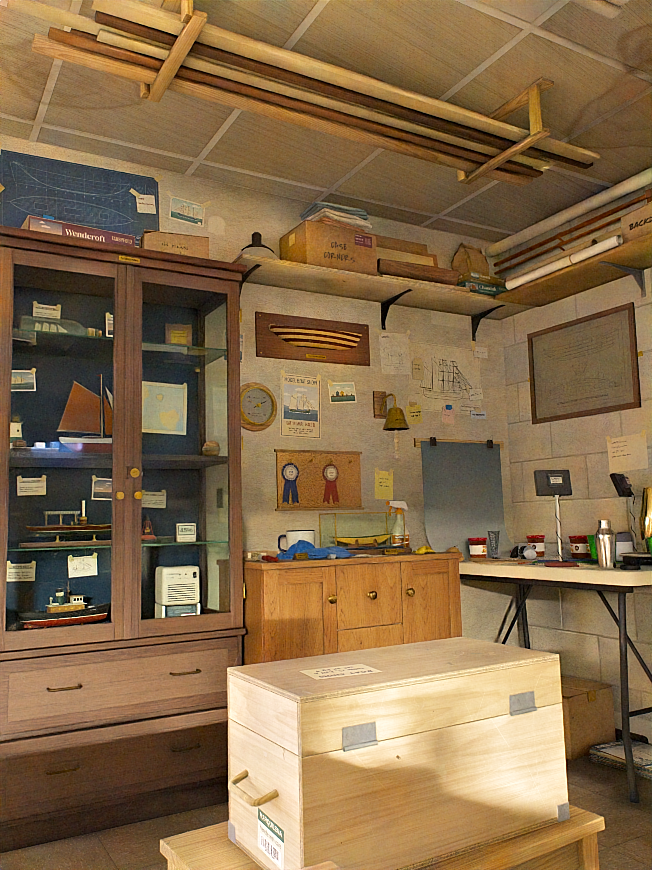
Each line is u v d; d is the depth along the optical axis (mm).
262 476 3093
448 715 1197
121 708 2308
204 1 2062
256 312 3151
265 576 2569
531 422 3670
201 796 2448
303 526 3162
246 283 3160
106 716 2283
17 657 2169
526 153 2635
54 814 2195
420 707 1171
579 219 3450
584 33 2241
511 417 3794
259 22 2154
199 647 2454
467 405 3697
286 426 3174
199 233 3078
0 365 2244
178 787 2385
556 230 3572
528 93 2489
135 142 2808
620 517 3193
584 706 2899
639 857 2013
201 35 1955
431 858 1149
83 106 2560
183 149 2869
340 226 3165
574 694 2876
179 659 2413
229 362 2623
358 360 3383
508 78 2460
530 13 2145
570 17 2168
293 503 3135
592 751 2795
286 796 1089
